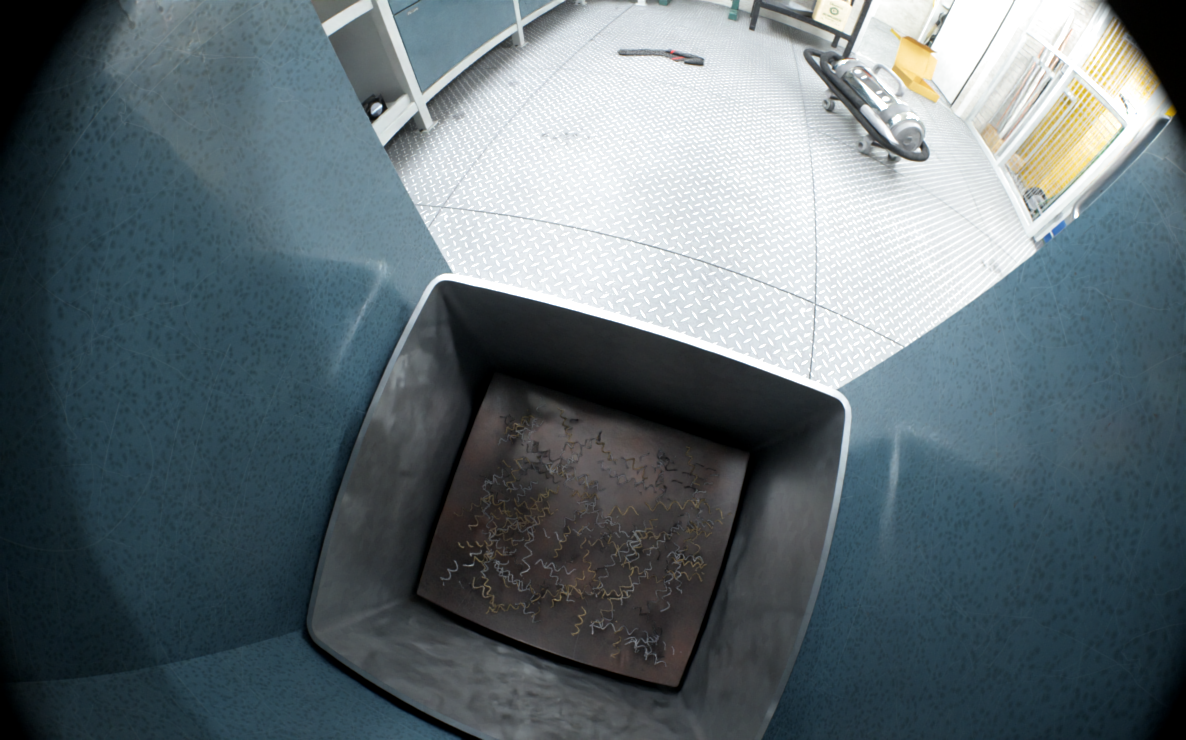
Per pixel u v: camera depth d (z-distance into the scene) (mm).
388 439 317
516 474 434
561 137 895
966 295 752
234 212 127
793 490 332
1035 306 102
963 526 141
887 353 701
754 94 985
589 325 322
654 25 1193
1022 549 91
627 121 914
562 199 821
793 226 795
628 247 776
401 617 355
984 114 1008
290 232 175
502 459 439
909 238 802
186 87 54
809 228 795
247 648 184
